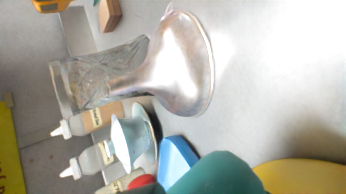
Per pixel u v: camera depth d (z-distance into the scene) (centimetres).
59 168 53.5
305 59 11.7
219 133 20.5
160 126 34.3
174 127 29.5
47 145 54.3
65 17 68.8
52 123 56.8
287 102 13.3
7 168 48.8
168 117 30.6
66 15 69.2
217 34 17.6
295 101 12.8
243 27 15.0
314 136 12.3
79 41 67.7
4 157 49.3
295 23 11.8
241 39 15.4
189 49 18.2
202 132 23.3
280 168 12.0
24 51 60.8
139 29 32.6
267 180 11.3
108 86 19.2
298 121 13.0
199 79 18.6
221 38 17.2
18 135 52.4
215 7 17.0
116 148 32.8
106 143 32.7
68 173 44.6
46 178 51.5
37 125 55.0
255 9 13.8
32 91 57.6
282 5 12.2
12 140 51.2
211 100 20.5
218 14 16.9
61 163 54.1
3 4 63.4
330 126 11.4
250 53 15.0
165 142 29.6
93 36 70.6
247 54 15.3
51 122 56.7
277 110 14.1
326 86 11.1
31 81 58.5
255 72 15.0
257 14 13.8
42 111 56.8
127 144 30.8
